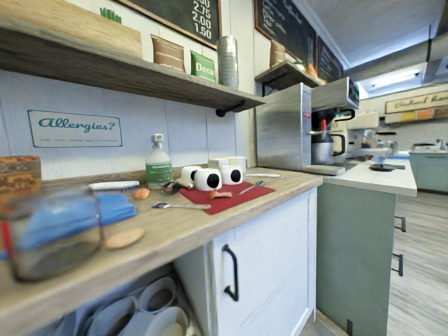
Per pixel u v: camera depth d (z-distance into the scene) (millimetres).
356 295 550
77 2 430
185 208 303
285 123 742
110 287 156
